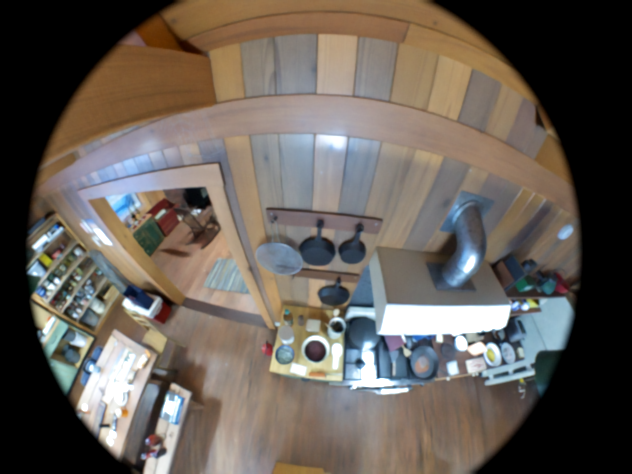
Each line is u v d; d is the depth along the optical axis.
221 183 0.735
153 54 0.192
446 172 0.549
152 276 1.870
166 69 0.246
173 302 2.492
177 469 0.881
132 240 1.524
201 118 0.511
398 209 0.728
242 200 0.820
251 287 1.444
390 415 1.452
